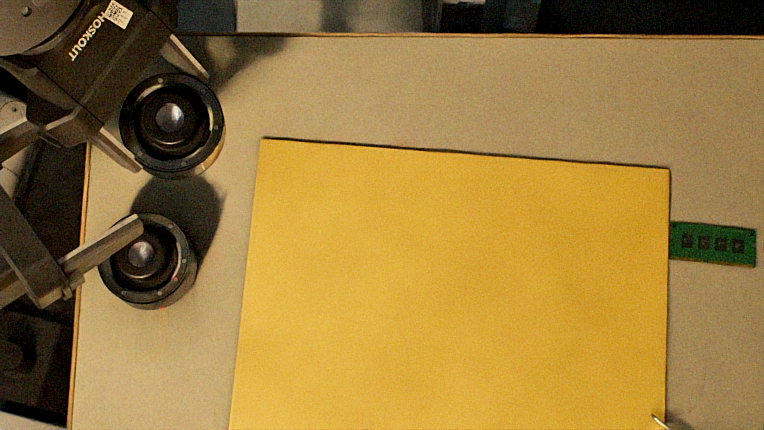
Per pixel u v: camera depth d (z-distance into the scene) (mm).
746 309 896
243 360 881
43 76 693
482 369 880
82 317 891
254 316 889
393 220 908
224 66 941
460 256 901
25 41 667
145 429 871
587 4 1269
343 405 873
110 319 891
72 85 709
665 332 888
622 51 947
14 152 784
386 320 889
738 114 934
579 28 1262
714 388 881
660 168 923
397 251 902
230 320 891
